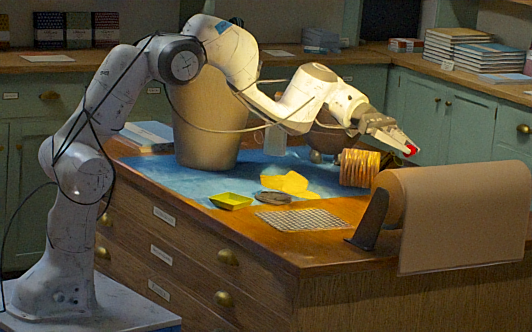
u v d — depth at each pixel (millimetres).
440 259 3129
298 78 3285
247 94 3228
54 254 3086
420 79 5787
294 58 5651
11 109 5022
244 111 3660
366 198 3548
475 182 3138
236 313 3225
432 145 5745
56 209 3055
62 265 3078
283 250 3058
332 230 3242
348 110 3311
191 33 3113
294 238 3153
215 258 3295
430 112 5753
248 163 3792
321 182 3662
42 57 5146
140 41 3154
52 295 3062
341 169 3592
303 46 5972
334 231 3236
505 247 3233
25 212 5168
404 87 5882
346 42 6054
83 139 3088
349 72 5824
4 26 5265
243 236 3148
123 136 3891
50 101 5099
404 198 3030
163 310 3175
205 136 3638
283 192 3529
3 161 5058
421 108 5802
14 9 5306
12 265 5189
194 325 3404
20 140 5074
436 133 5718
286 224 3238
